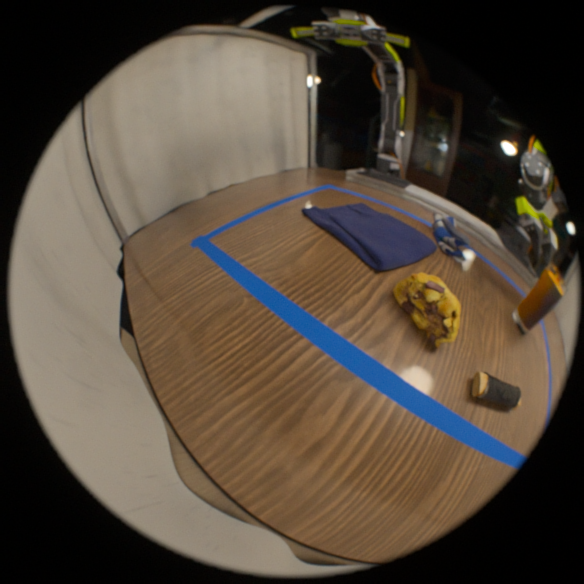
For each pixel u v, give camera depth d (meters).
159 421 0.098
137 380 0.116
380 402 0.120
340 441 0.101
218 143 0.423
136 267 0.255
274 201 0.403
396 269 0.230
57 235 0.057
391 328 0.168
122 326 0.991
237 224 0.325
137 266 0.257
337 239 0.278
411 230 0.278
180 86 0.176
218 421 0.112
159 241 0.312
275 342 0.163
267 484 0.077
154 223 0.397
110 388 0.067
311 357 0.153
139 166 0.278
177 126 0.281
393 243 0.256
